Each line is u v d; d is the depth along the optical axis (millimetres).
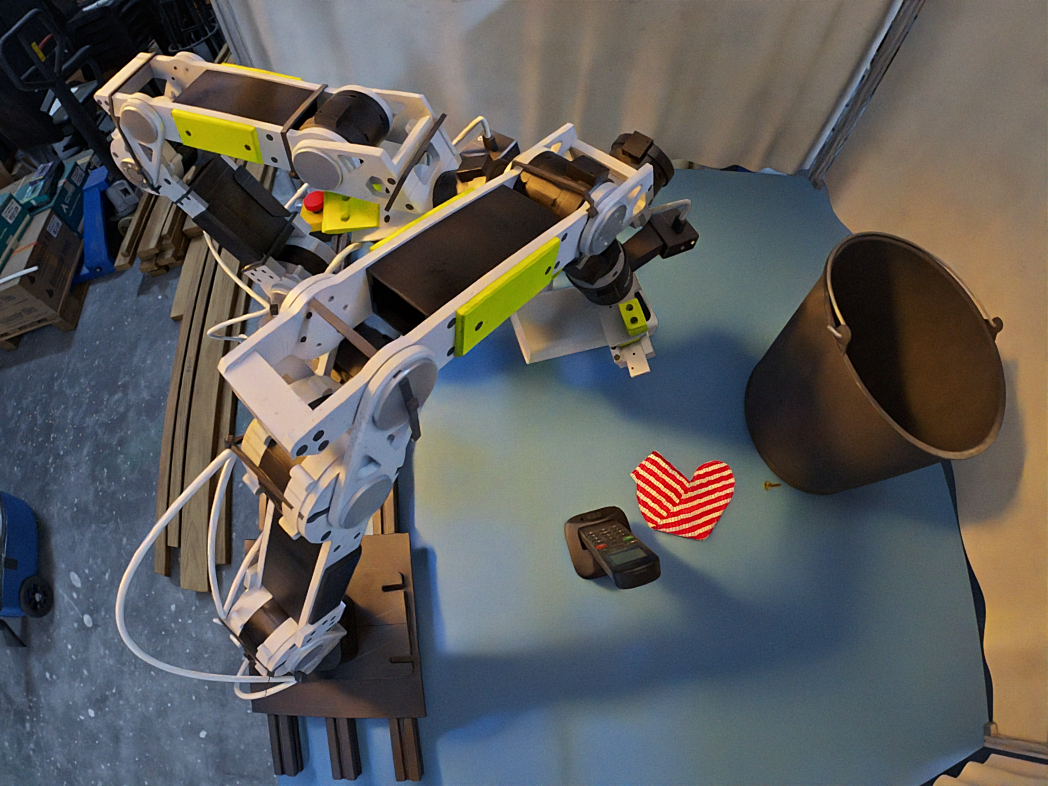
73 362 1681
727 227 815
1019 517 471
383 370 209
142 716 1149
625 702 520
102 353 1699
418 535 602
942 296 483
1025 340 464
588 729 507
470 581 581
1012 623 469
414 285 243
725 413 671
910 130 596
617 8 574
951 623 531
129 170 343
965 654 508
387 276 244
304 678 376
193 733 1149
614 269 427
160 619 1294
